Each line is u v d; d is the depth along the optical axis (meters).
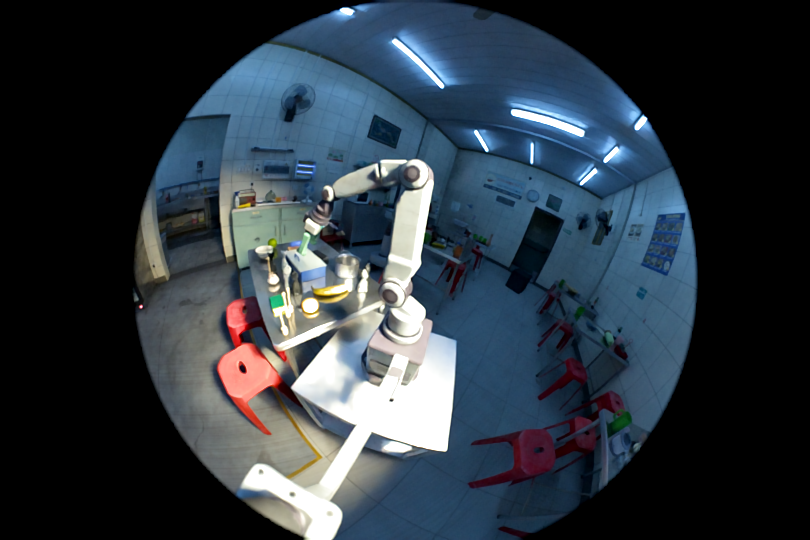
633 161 0.777
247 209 1.322
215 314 0.944
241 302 0.783
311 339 1.256
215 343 0.753
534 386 1.330
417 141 3.334
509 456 0.703
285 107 1.133
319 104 1.446
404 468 0.616
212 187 1.935
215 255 1.585
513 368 1.529
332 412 0.399
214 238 1.934
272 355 0.975
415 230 0.371
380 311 0.892
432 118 3.013
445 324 1.946
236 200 1.214
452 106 2.237
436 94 1.937
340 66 1.138
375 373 0.522
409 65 1.218
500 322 2.266
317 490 0.072
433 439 0.400
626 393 0.574
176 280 0.839
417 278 2.775
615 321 1.280
